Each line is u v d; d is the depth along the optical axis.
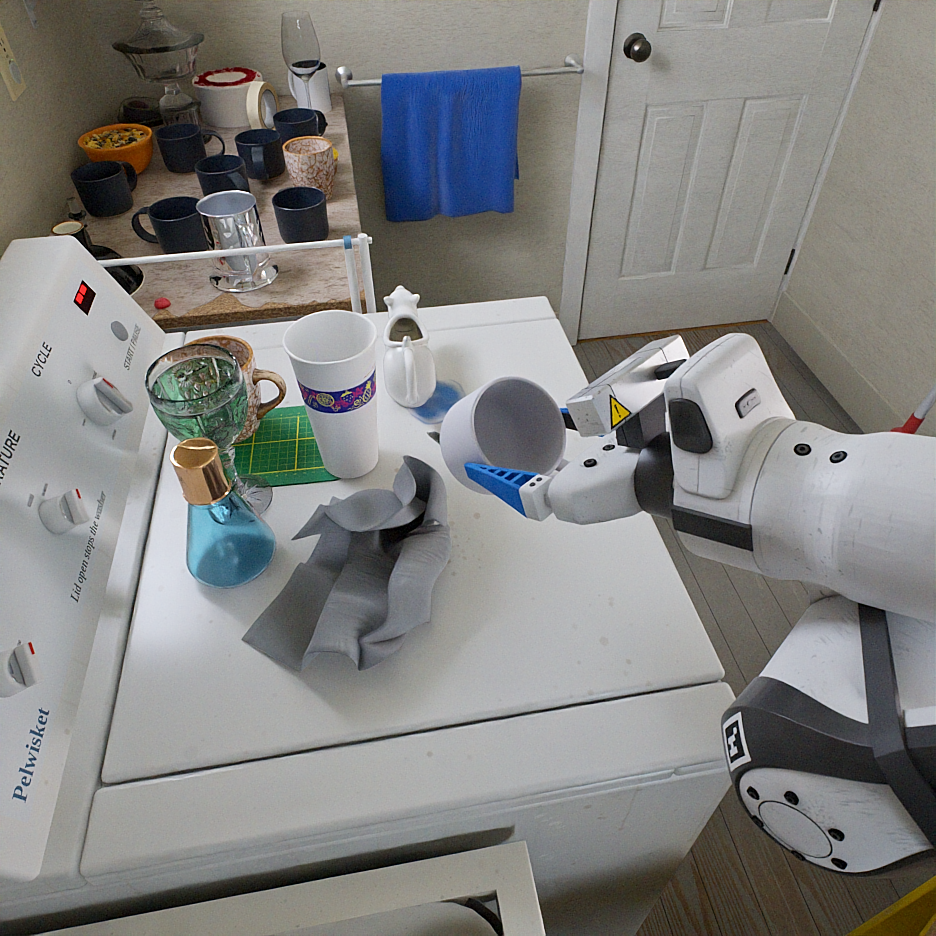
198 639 0.636
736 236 2.344
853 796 0.302
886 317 2.042
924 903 0.766
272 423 0.842
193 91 1.777
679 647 0.628
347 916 0.535
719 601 1.746
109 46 1.681
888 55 1.913
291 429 0.835
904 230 1.934
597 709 0.589
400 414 0.856
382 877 0.554
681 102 2.010
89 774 0.554
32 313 0.746
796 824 0.324
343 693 0.598
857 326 2.168
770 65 1.978
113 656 0.627
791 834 0.331
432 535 0.665
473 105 1.829
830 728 0.311
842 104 2.092
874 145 2.005
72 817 0.531
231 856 0.528
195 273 1.171
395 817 0.533
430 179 1.932
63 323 0.782
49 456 0.679
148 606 0.662
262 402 0.874
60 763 0.556
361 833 0.541
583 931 0.914
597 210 2.192
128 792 0.543
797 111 2.091
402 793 0.542
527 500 0.462
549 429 0.572
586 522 0.449
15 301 0.761
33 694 0.558
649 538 0.717
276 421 0.845
